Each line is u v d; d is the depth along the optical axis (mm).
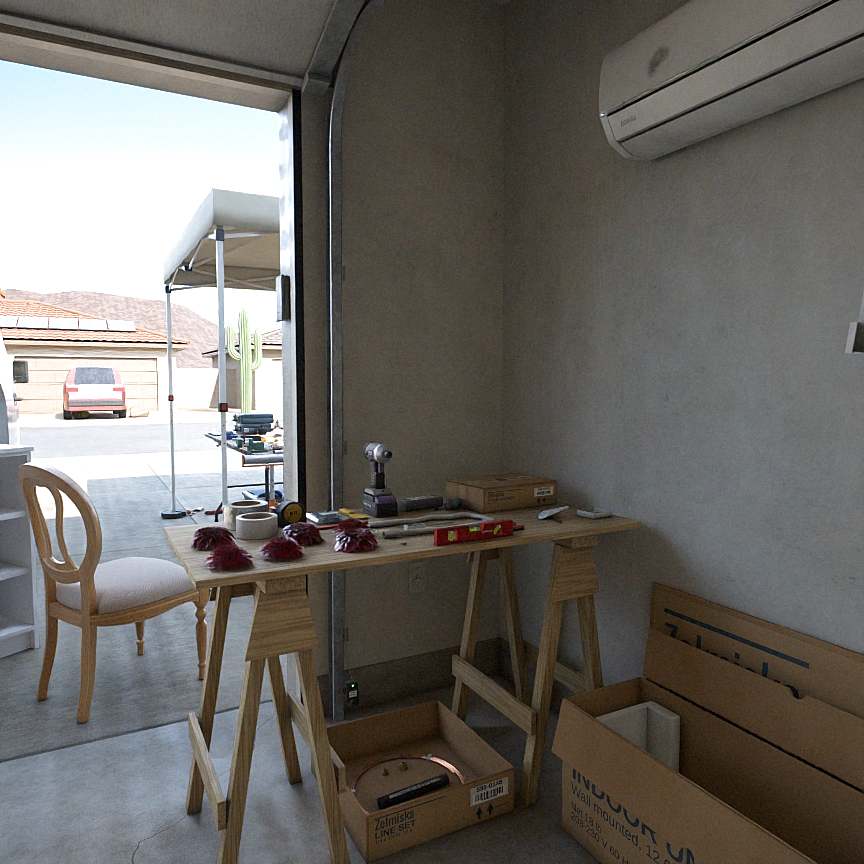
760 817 1524
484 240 2520
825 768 1395
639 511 1977
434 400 2463
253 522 1671
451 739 2115
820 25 1274
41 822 1770
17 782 1946
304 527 1634
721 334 1705
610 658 2108
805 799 1426
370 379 2338
